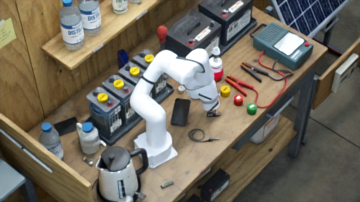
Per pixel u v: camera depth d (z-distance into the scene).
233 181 3.646
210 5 3.293
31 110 3.007
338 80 3.804
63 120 3.103
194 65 2.741
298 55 3.247
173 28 3.207
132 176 2.758
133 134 3.052
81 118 3.109
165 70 2.778
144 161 2.814
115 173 2.684
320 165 4.004
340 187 3.912
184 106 3.135
